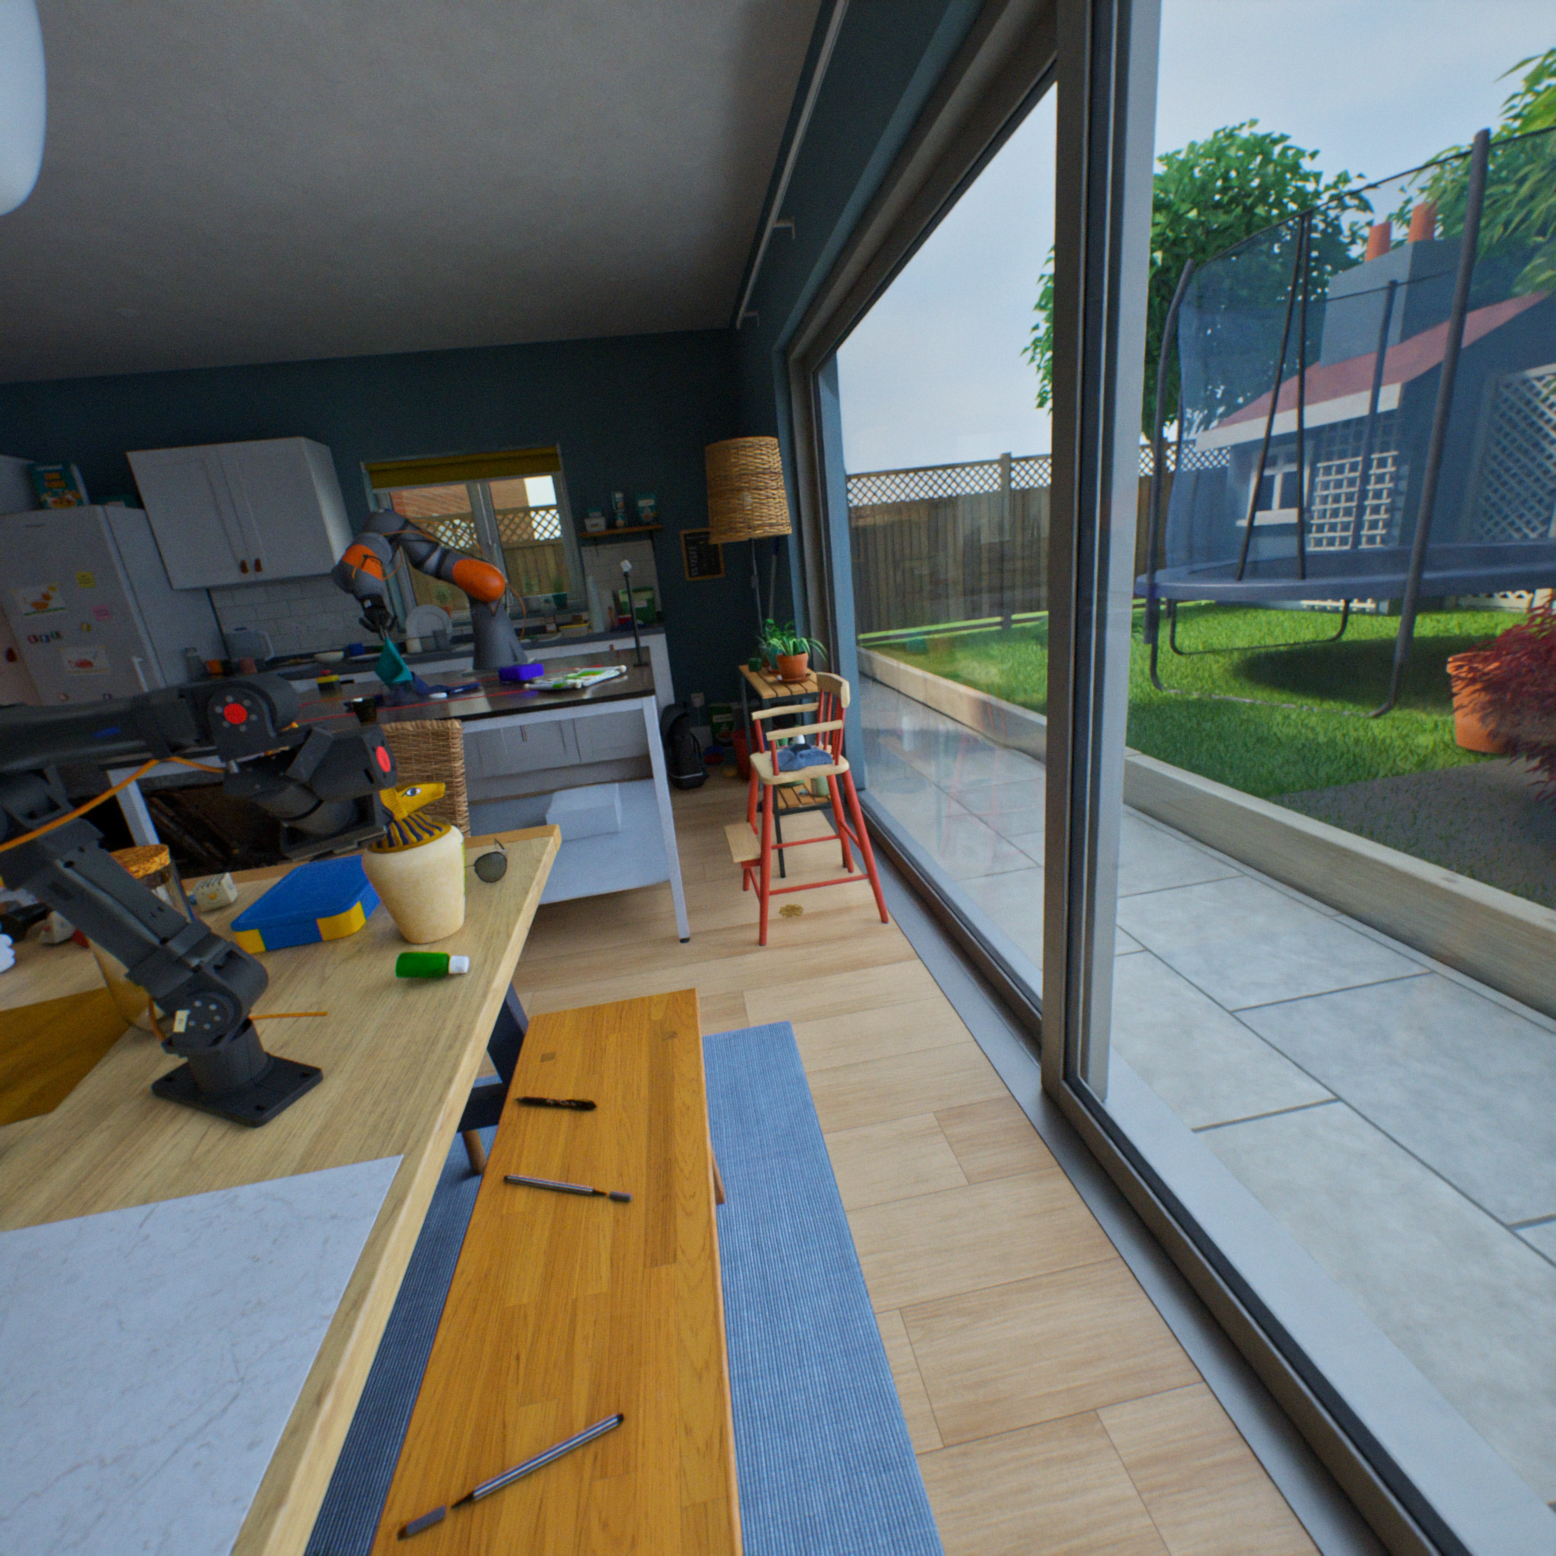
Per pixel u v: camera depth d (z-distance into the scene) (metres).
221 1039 0.706
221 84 1.834
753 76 2.032
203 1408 0.445
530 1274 0.805
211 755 1.926
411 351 3.978
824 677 2.400
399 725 1.724
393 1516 0.606
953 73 1.312
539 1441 0.647
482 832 2.956
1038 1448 0.957
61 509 3.397
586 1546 0.574
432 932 1.004
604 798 2.829
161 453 3.674
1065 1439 0.963
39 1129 0.718
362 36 1.730
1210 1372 1.016
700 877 2.825
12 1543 0.389
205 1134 0.684
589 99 2.051
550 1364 0.710
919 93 1.393
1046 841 1.390
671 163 2.421
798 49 1.944
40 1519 0.398
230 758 0.630
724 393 4.275
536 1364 0.711
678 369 4.203
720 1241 1.294
